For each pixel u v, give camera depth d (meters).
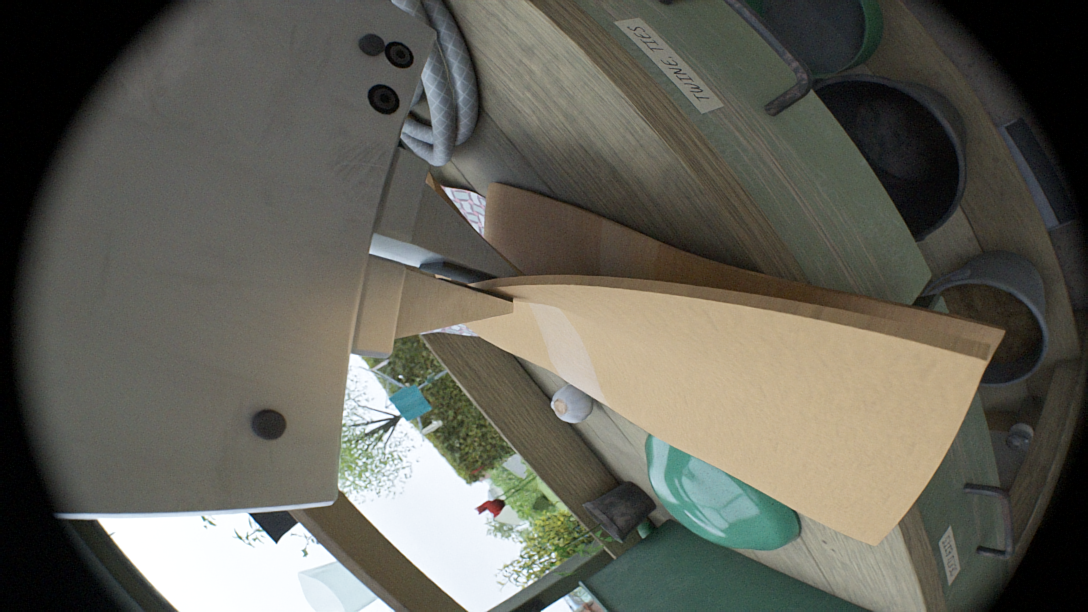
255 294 0.066
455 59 0.235
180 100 0.050
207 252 0.059
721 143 0.201
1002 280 0.457
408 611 0.484
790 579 0.383
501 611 0.710
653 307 0.102
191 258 0.057
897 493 0.108
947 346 0.052
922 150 0.553
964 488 0.243
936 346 0.053
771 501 0.294
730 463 0.194
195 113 0.053
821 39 0.549
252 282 0.066
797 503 0.168
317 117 0.072
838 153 0.231
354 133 0.079
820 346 0.076
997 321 0.516
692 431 0.201
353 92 0.077
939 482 0.232
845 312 0.066
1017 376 0.482
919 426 0.078
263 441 0.067
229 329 0.063
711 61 0.210
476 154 0.336
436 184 0.221
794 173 0.214
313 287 0.075
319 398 0.076
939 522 0.231
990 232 0.535
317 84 0.070
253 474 0.065
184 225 0.055
